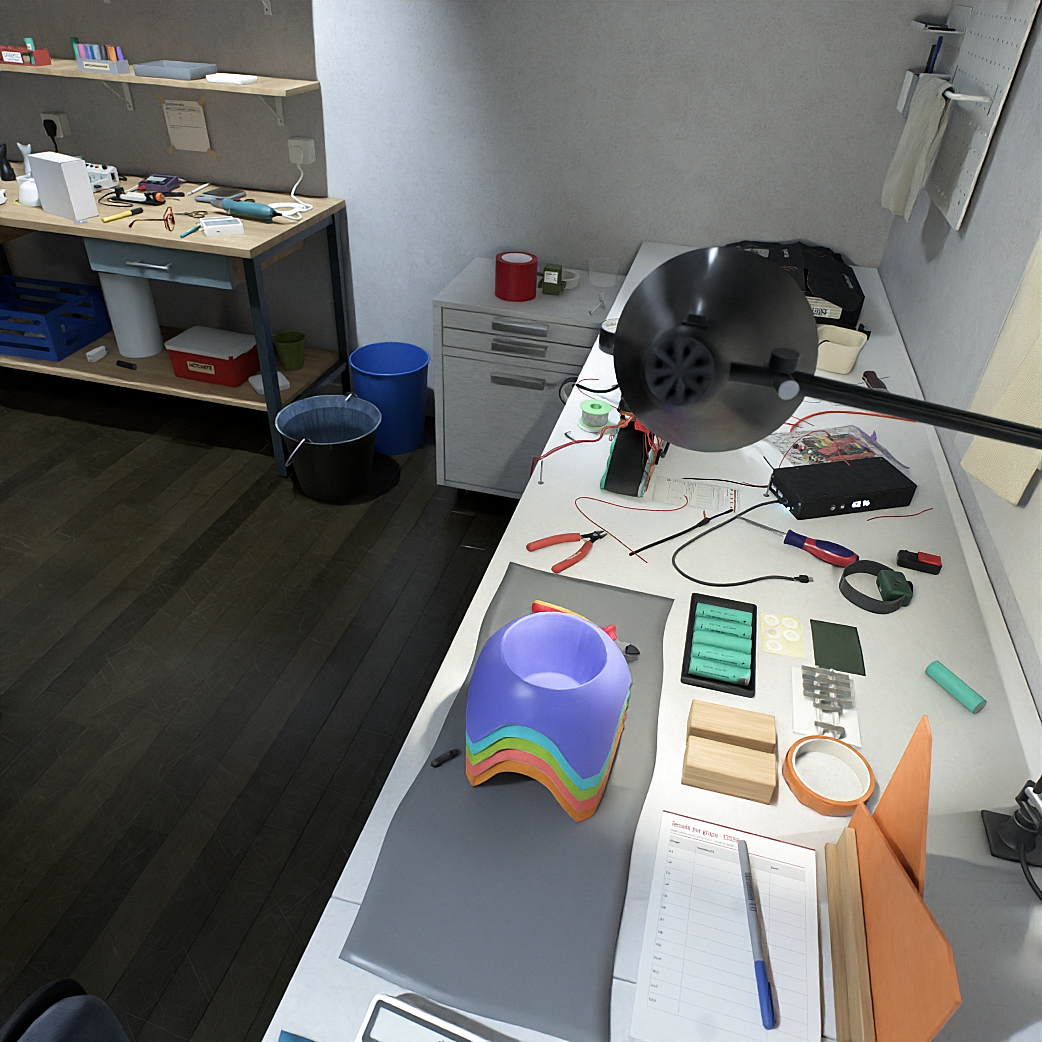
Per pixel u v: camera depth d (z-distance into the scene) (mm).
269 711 1803
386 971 653
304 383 2683
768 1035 623
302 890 1464
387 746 1738
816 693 913
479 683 746
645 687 924
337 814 1596
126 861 1494
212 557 2245
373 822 766
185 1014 1285
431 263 2658
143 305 2709
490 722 730
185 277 2248
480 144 2406
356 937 674
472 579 2219
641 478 1246
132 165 2730
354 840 1551
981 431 476
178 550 2264
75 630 1984
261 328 2300
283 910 1432
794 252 1974
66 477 2542
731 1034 622
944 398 1493
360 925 682
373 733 1765
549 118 2317
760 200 2299
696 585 1084
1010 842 770
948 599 1084
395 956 663
